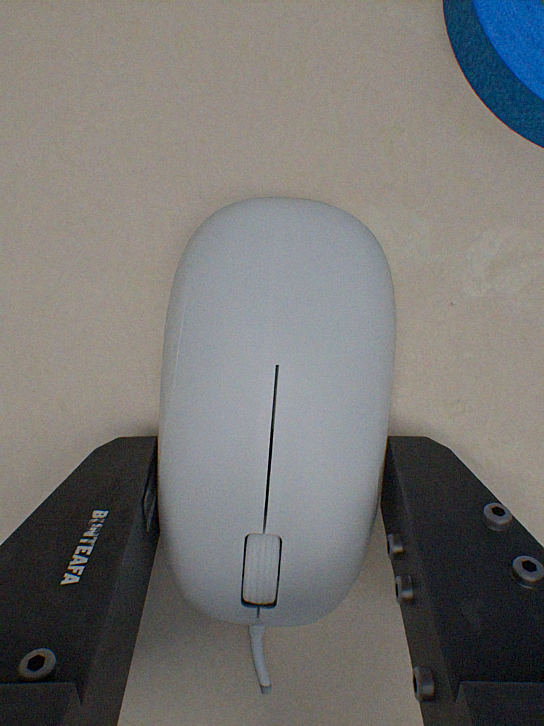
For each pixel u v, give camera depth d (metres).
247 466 0.141
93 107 0.176
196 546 0.147
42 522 0.134
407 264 0.176
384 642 0.177
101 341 0.176
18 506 0.177
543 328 0.176
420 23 0.175
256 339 0.139
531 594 0.118
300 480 0.141
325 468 0.141
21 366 0.177
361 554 0.153
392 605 0.177
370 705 0.177
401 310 0.176
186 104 0.176
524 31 0.154
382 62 0.176
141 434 0.177
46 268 0.176
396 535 0.143
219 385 0.139
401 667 0.177
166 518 0.150
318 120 0.176
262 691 0.174
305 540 0.144
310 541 0.144
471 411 0.176
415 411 0.176
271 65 0.176
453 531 0.131
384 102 0.176
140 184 0.176
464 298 0.176
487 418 0.176
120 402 0.177
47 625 0.112
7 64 0.176
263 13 0.175
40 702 0.093
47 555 0.126
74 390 0.177
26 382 0.177
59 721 0.090
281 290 0.140
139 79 0.176
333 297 0.140
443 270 0.176
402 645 0.177
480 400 0.176
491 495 0.141
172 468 0.146
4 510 0.177
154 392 0.177
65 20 0.176
